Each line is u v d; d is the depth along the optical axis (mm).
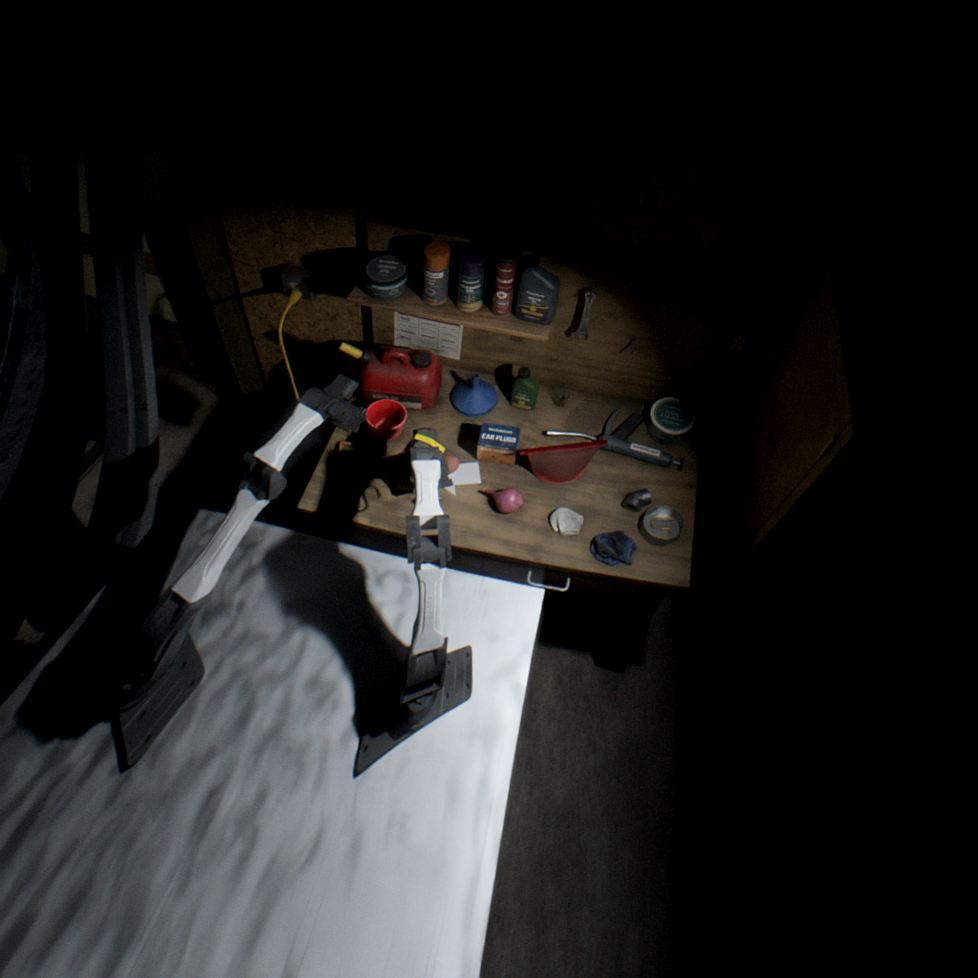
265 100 1693
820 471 1390
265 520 2310
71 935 1339
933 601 1666
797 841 1978
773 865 1952
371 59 1584
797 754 2051
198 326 2577
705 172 1636
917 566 1600
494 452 1843
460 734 1408
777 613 1868
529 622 1540
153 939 1327
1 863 1379
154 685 1444
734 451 2121
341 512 1669
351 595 1541
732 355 1985
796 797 2011
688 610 2069
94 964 1326
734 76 1484
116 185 1557
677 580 1627
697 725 2037
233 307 2216
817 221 1672
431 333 2063
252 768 1388
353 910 1325
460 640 1497
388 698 1423
